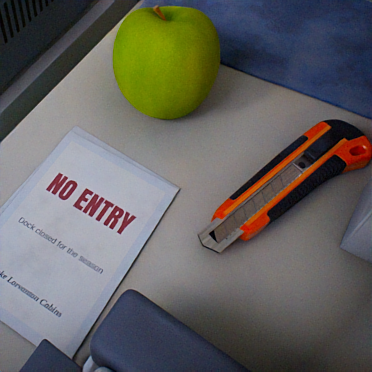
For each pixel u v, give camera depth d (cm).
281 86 51.1
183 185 45.1
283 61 52.5
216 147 47.2
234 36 54.5
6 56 72.8
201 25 43.0
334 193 44.5
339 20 55.6
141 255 41.6
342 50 53.2
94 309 39.1
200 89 43.9
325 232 42.5
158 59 42.2
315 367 36.9
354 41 53.9
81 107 50.0
